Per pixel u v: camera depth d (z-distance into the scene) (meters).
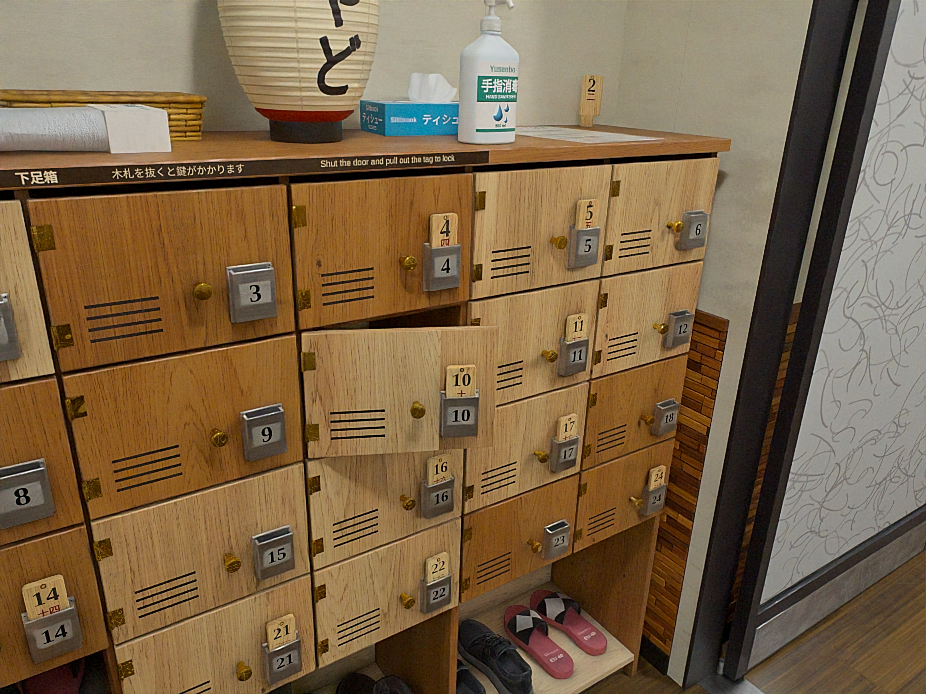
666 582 1.801
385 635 1.261
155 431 0.903
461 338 1.018
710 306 1.539
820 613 2.028
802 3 1.259
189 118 1.003
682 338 1.445
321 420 1.028
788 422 1.570
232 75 1.165
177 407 0.909
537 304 1.209
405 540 1.213
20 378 0.796
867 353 1.698
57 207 0.762
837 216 1.397
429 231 1.038
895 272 1.642
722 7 1.388
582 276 1.249
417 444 1.070
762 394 1.559
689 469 1.665
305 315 0.969
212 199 0.850
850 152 1.354
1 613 0.868
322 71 0.958
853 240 1.487
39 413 0.819
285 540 1.049
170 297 0.859
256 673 1.123
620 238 1.272
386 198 0.981
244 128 1.203
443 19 1.343
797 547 1.833
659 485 1.581
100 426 0.862
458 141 1.134
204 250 0.864
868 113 1.331
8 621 0.876
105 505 0.897
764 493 1.656
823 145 1.381
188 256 0.855
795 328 1.656
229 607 1.053
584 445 1.409
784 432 1.583
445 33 1.355
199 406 0.925
